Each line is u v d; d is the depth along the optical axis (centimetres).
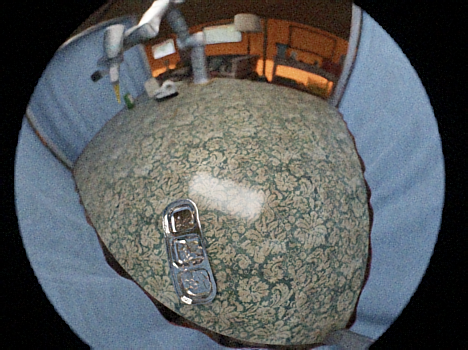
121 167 40.6
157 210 30.7
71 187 34.5
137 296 15.7
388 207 17.1
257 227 27.5
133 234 27.1
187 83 88.1
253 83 75.9
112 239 25.8
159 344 6.6
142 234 27.2
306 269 21.0
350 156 36.9
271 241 25.5
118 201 32.6
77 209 25.8
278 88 70.7
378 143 24.6
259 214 29.0
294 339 10.8
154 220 29.3
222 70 152.2
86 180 39.6
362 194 28.2
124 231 27.4
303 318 14.2
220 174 35.4
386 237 13.6
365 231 22.0
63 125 31.1
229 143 41.6
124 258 23.2
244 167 36.2
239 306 18.3
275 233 26.4
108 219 29.1
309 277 19.9
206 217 29.4
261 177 34.2
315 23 75.8
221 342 30.2
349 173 32.9
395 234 10.5
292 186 32.1
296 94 66.1
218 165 37.1
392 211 14.7
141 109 70.0
